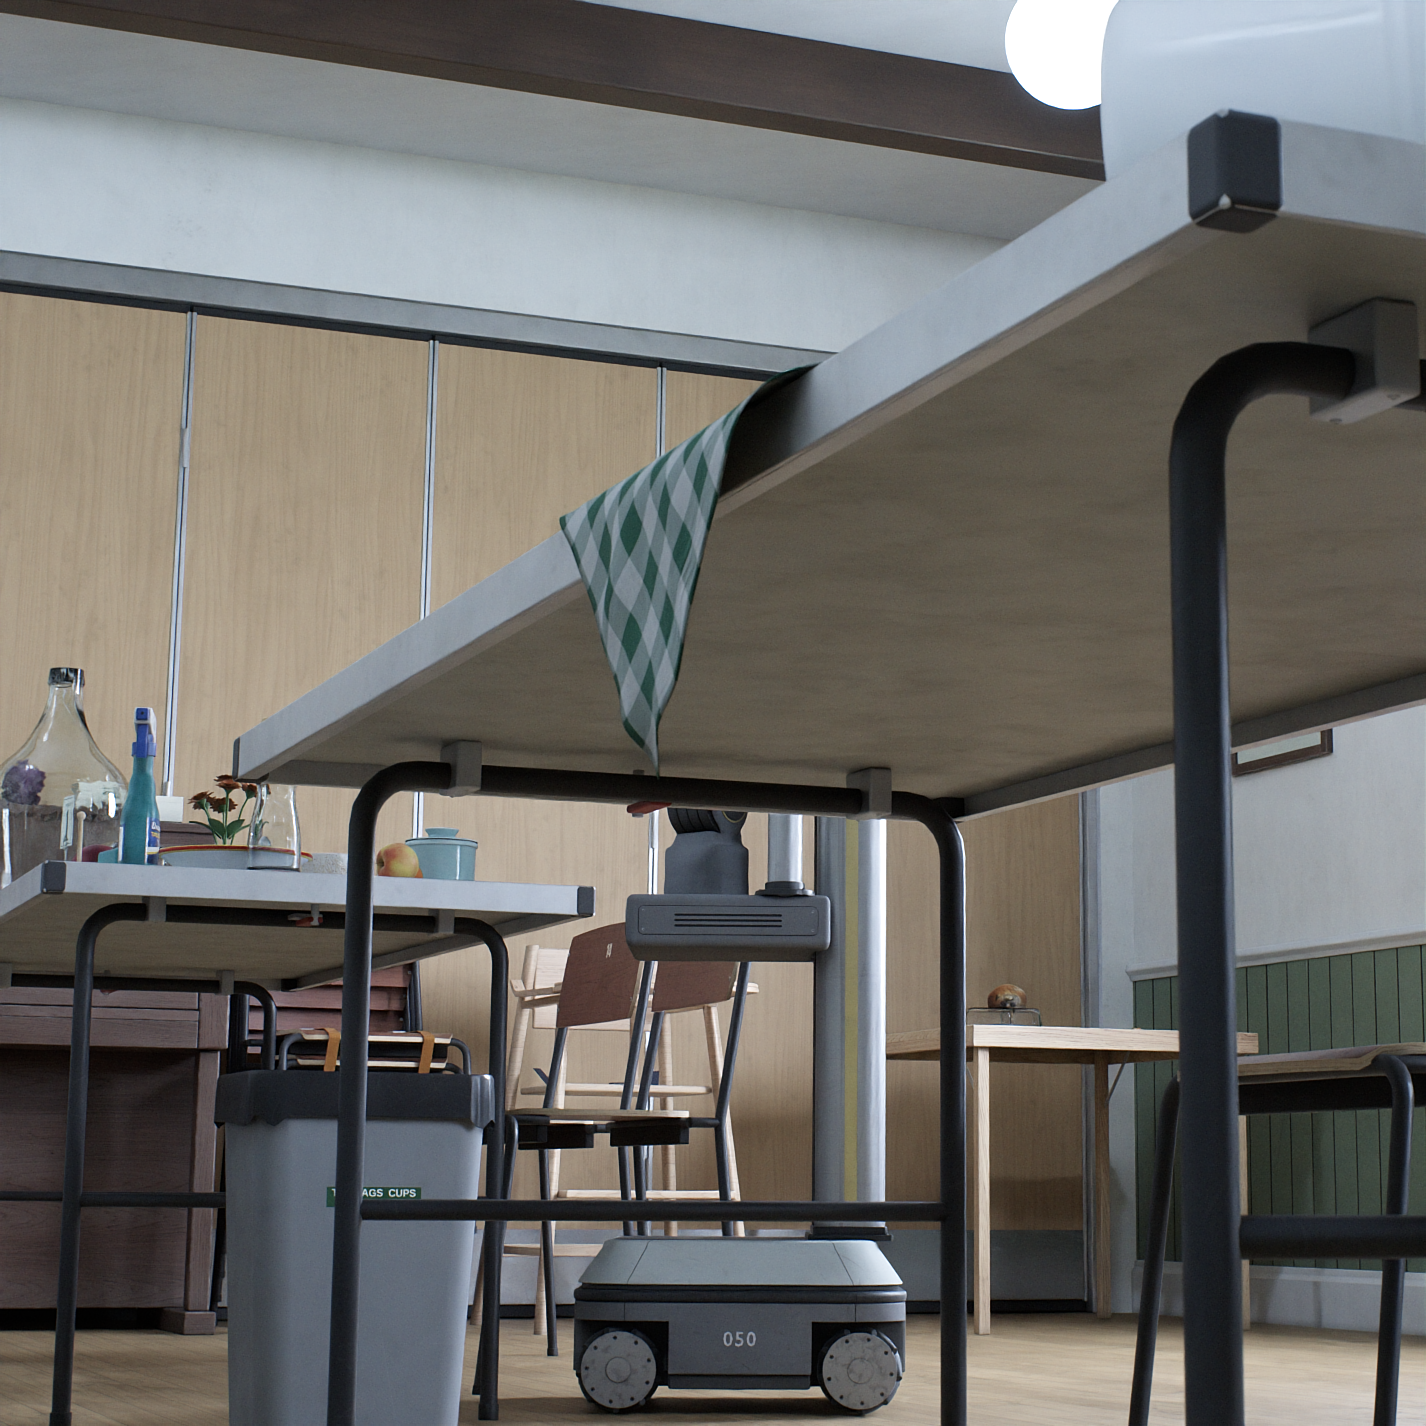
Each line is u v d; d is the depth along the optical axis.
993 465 1.664
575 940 5.857
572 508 7.805
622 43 6.763
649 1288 4.258
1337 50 1.386
